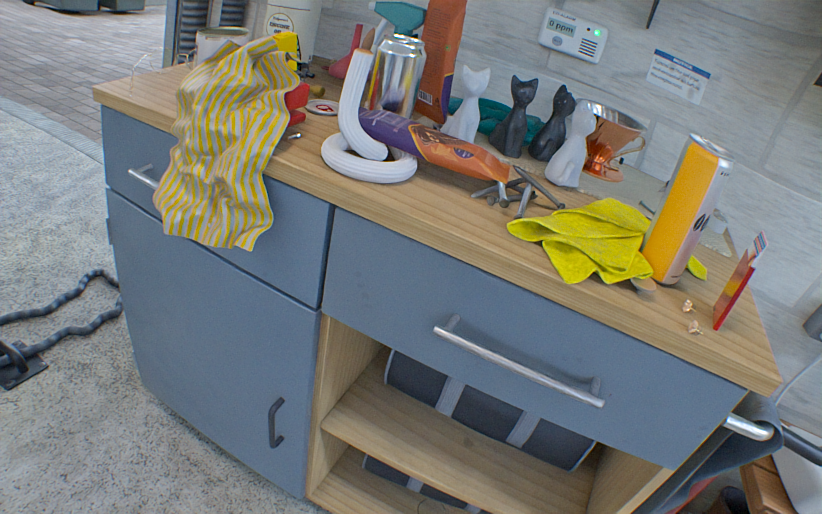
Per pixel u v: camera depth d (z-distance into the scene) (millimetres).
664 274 453
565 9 743
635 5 685
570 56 779
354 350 756
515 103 622
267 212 522
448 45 622
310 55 859
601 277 433
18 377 963
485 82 590
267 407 737
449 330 470
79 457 859
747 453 489
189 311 718
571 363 463
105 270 1339
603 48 726
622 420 466
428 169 565
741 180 728
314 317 588
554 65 799
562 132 648
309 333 605
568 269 439
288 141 550
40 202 1572
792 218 707
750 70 645
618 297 425
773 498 666
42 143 1968
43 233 1428
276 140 505
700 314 434
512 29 802
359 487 920
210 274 647
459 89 895
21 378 962
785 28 600
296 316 601
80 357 1070
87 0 4831
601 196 618
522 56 818
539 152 658
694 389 414
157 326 800
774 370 378
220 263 626
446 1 613
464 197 523
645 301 430
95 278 1328
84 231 1501
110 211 720
